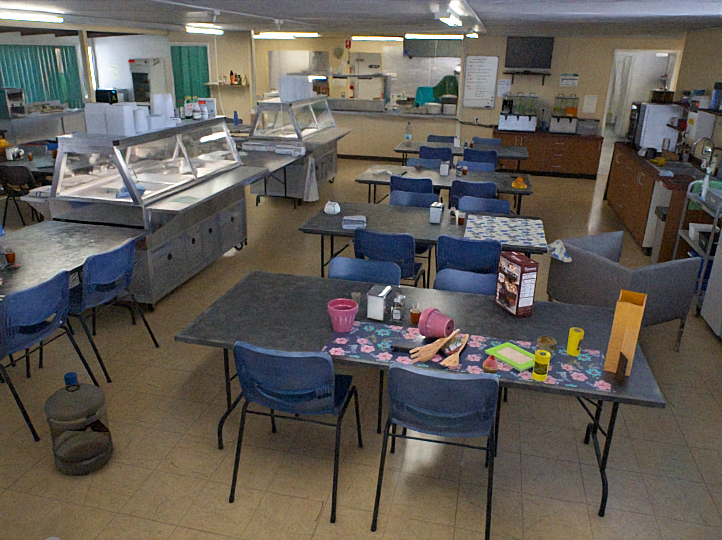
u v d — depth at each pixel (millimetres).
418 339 2674
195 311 4642
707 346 4248
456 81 12190
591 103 10030
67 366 3805
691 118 6267
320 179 8503
